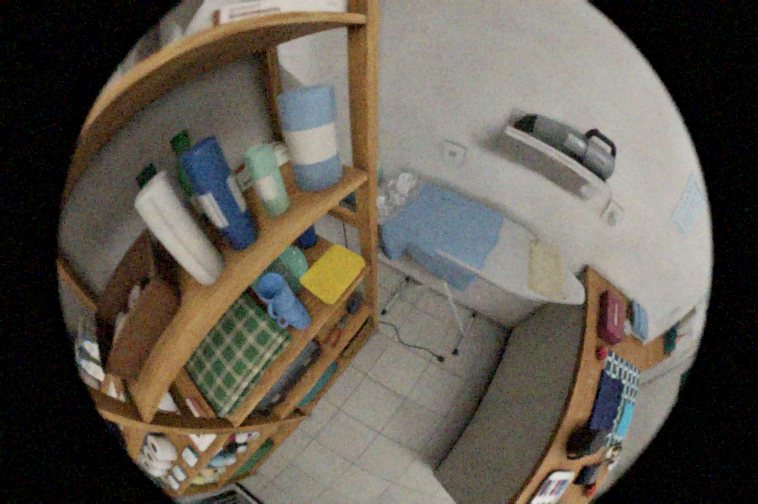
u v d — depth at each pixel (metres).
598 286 0.632
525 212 0.791
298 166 0.359
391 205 0.842
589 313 0.561
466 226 0.802
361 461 0.872
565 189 0.601
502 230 0.801
